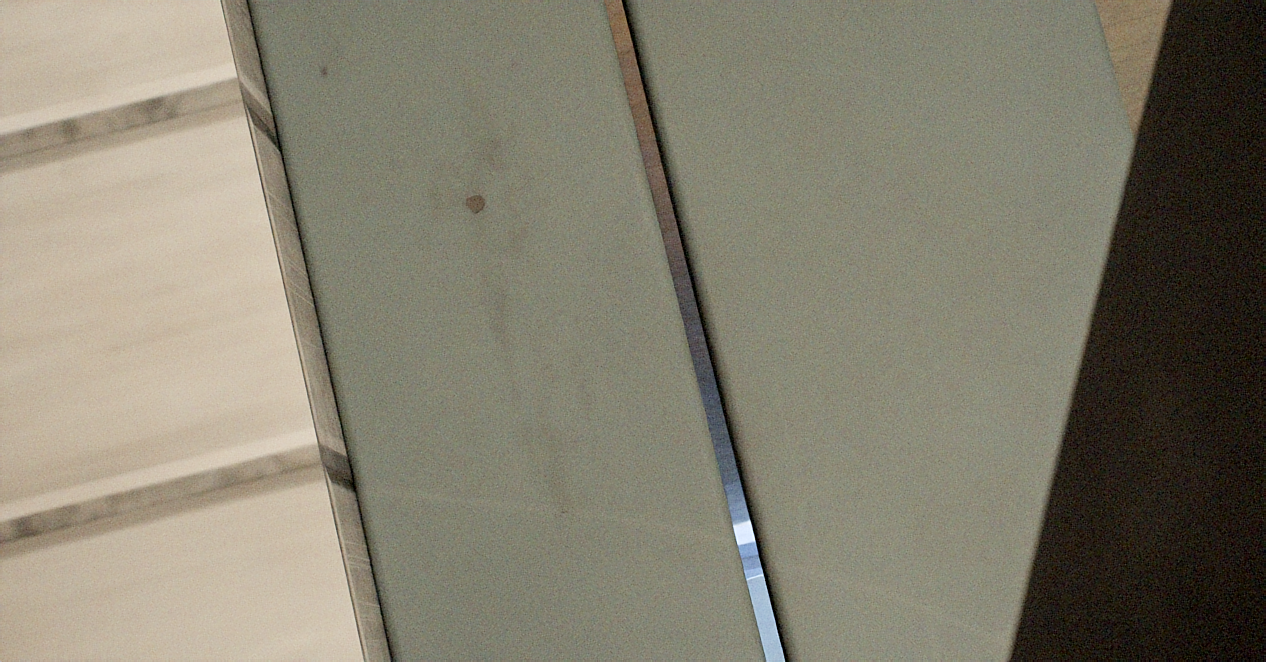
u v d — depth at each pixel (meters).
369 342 0.313
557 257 0.313
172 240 0.297
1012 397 0.336
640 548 0.307
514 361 0.312
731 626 0.304
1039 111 0.342
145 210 0.298
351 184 0.317
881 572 0.334
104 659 0.289
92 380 0.295
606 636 0.305
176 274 0.296
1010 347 0.337
